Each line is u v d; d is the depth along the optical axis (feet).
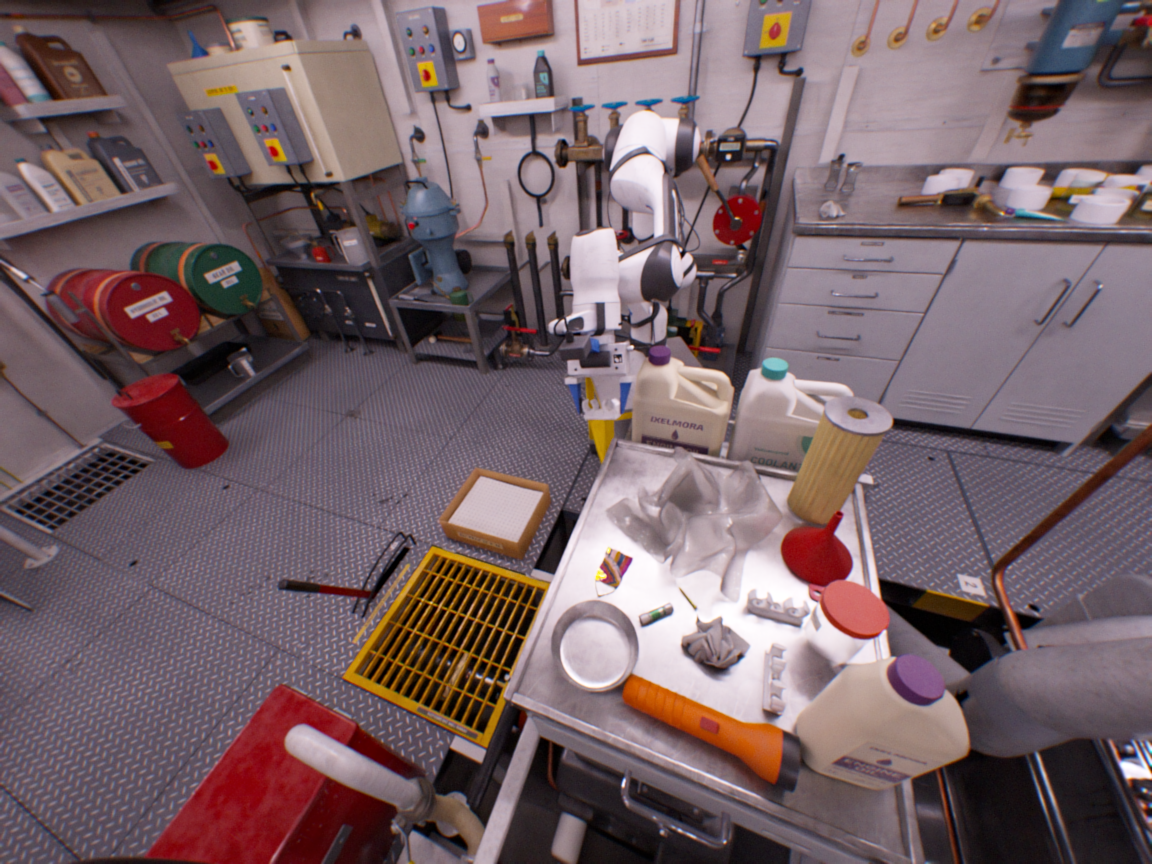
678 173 3.178
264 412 7.878
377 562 4.922
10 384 6.564
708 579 2.146
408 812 2.219
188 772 3.714
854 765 1.364
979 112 4.932
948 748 1.122
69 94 6.280
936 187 4.895
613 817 3.689
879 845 1.364
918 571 4.462
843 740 1.291
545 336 8.514
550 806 5.595
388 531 5.519
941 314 4.827
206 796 2.383
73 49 6.678
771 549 2.238
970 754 3.445
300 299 8.989
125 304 6.453
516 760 1.936
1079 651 1.808
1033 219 4.146
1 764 3.888
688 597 2.070
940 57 4.768
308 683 4.188
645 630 1.986
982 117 4.942
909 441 5.849
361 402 7.826
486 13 5.806
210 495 6.339
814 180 5.820
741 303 7.369
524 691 1.839
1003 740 2.065
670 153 3.009
